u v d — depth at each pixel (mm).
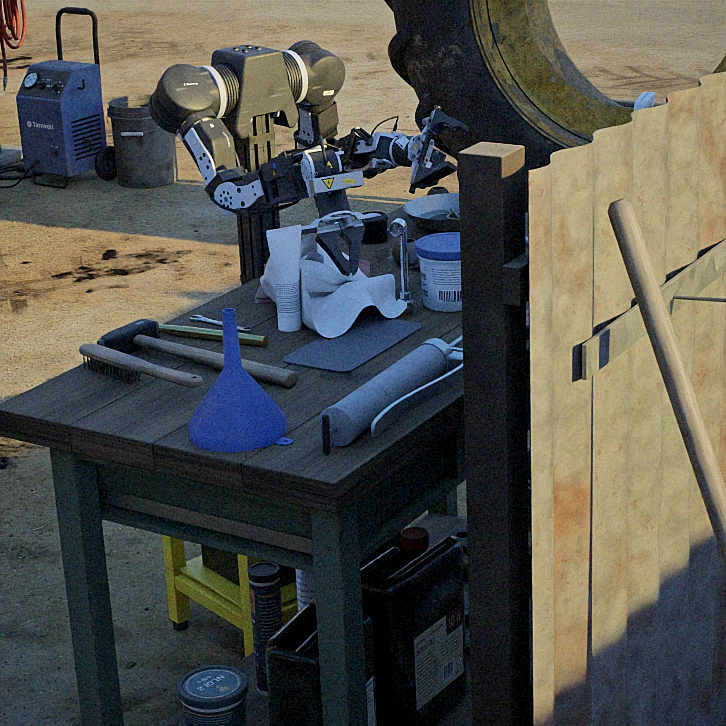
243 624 3427
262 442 2391
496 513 1803
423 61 5911
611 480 1947
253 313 2945
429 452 2686
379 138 3297
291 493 2318
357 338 2791
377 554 2941
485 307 1727
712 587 2297
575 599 1906
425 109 5960
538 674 1845
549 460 1769
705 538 2259
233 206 3077
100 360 2676
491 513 1807
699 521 2244
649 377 1995
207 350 2706
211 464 2380
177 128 3155
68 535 2660
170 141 7222
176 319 2933
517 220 1710
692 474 2208
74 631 2727
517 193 1701
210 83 3144
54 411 2558
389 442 2392
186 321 2921
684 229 2020
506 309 1719
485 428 1775
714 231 2109
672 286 1976
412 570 2804
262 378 2621
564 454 1835
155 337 2820
